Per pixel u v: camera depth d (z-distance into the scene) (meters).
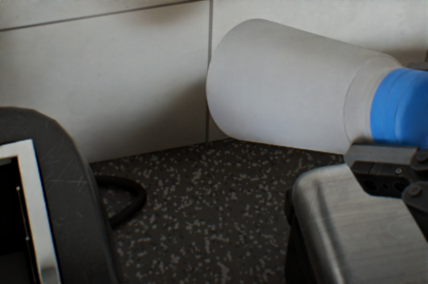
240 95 0.475
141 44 0.602
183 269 0.623
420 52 0.675
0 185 0.457
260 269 0.624
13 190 0.462
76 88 0.616
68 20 0.572
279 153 0.685
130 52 0.605
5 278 0.482
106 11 0.575
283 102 0.458
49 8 0.562
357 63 0.443
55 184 0.436
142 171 0.672
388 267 0.509
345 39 0.645
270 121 0.467
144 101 0.641
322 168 0.554
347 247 0.517
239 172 0.673
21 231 0.487
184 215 0.649
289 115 0.457
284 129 0.464
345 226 0.525
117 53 0.602
